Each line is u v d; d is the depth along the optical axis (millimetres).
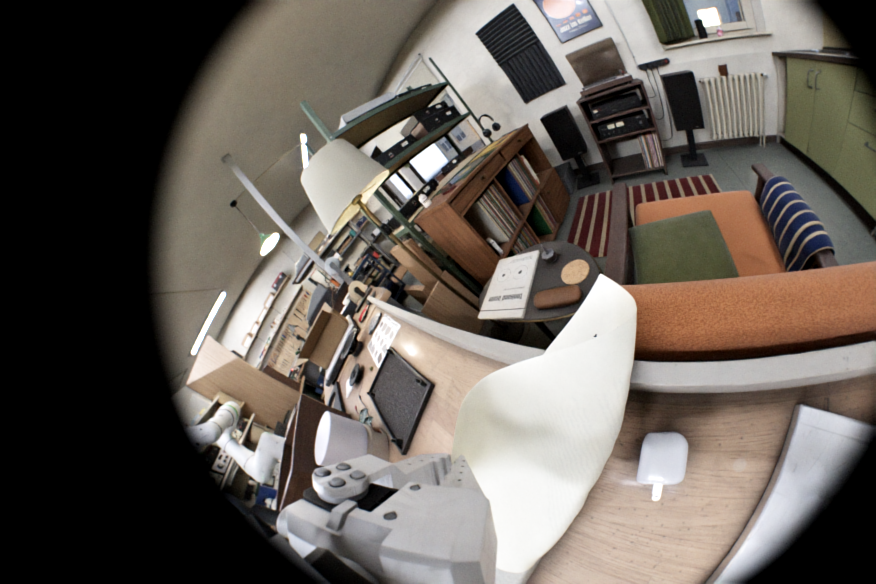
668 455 83
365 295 953
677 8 529
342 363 609
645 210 755
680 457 77
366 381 408
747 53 511
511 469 126
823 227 178
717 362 92
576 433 101
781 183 305
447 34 1192
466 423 116
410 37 1194
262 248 919
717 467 65
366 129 951
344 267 3368
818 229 182
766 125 841
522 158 1427
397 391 319
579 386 106
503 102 1822
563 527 67
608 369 102
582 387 105
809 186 529
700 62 818
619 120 1315
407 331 450
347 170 492
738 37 459
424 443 211
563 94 1590
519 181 1364
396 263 4176
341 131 677
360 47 831
